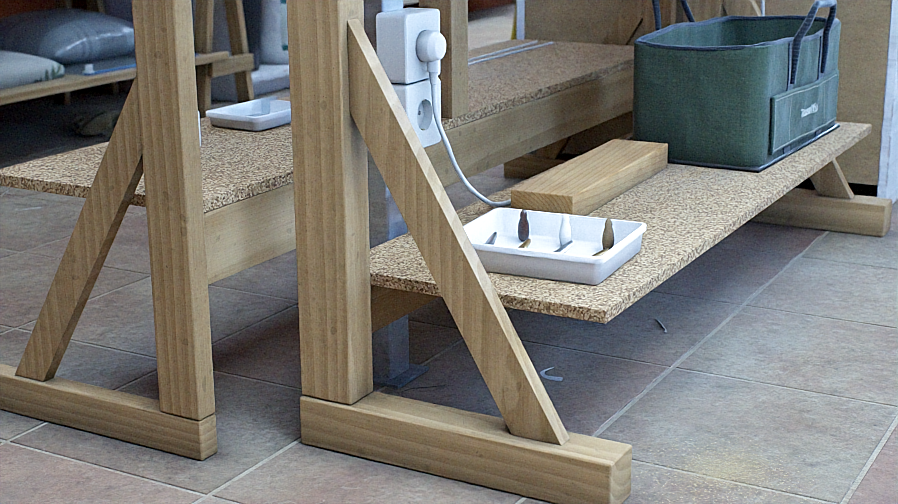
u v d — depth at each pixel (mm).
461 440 1514
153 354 1933
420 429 1538
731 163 2096
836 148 2249
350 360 1573
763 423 1679
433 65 1692
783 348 1935
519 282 1554
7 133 3521
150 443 1620
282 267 2341
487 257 1584
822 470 1550
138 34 1478
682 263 1650
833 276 2263
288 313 2103
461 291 1490
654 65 2125
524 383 1478
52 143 3391
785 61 2123
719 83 2077
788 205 2561
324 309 1571
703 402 1746
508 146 2190
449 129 2016
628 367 1868
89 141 3411
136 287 2238
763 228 2559
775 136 2101
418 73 1698
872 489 1502
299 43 1499
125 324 2059
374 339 1817
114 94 4079
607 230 1650
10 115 3771
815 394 1768
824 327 2019
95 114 3503
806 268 2309
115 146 1542
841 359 1890
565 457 1452
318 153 1522
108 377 1848
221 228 1578
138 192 1580
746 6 2530
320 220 1543
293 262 2369
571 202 1789
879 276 2261
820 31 2263
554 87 2312
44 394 1691
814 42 2232
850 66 2639
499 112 2148
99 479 1543
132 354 1938
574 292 1516
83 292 1627
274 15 4173
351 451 1595
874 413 1707
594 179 1878
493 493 1501
